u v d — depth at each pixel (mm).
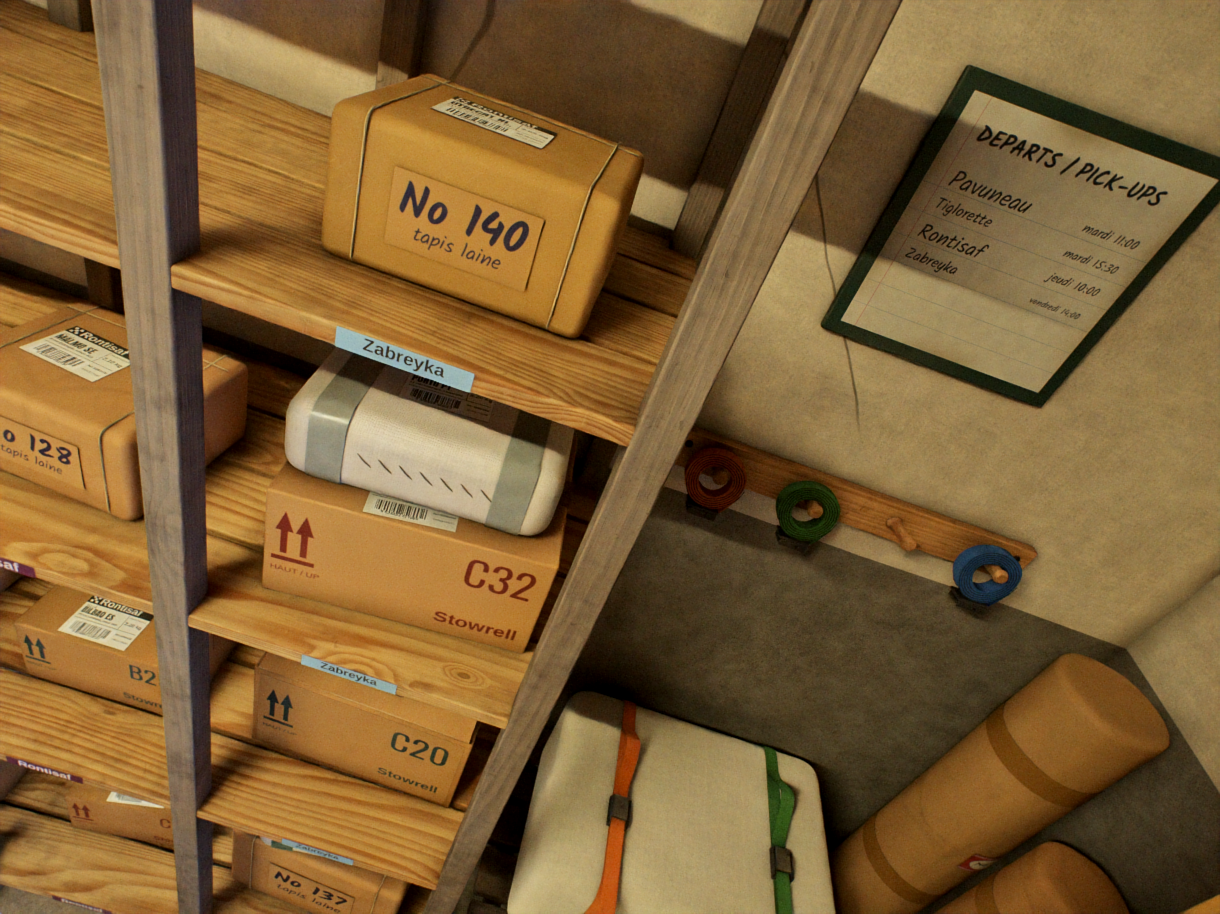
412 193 560
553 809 1185
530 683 731
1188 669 1108
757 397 1061
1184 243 856
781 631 1332
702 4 794
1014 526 1121
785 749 1533
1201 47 751
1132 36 753
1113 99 786
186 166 498
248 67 907
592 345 626
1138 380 958
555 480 733
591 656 1457
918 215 868
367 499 754
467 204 558
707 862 1178
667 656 1421
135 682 1072
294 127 840
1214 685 1063
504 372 544
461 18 838
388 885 1269
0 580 1172
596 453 1108
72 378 806
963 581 1102
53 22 866
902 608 1254
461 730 1023
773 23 754
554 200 549
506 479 719
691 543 1244
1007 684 1320
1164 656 1152
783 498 1073
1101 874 1058
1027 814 1136
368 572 787
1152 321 912
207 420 880
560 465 751
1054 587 1176
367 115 534
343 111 535
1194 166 797
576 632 675
